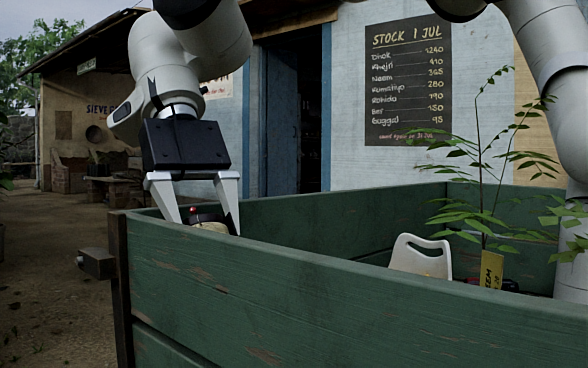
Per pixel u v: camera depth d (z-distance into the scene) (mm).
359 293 290
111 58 8813
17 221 5609
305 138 7257
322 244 833
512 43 2846
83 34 6222
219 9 549
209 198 5369
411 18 3375
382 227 970
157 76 575
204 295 415
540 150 2777
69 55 8055
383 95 3612
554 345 204
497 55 2931
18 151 14185
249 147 4813
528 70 2788
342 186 3968
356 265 302
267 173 4975
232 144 5004
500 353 225
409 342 265
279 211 750
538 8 564
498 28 2904
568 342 199
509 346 221
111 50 7980
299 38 4387
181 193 5800
